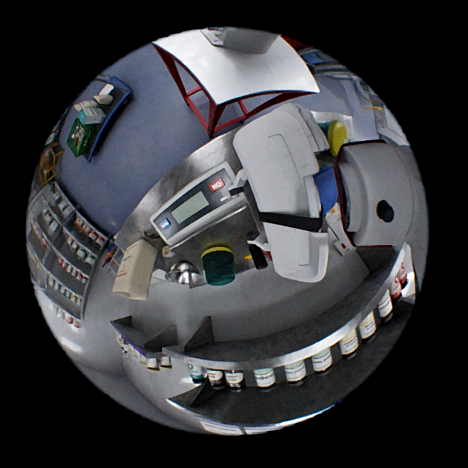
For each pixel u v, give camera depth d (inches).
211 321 18.28
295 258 4.08
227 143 7.19
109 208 34.72
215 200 8.87
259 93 4.23
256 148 3.11
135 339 11.70
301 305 12.91
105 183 25.63
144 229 11.76
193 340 11.58
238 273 22.23
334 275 12.19
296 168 2.56
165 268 20.04
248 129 2.81
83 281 16.12
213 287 23.73
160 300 28.66
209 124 13.06
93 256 28.28
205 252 11.09
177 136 25.72
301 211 3.19
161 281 34.46
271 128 2.30
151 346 10.62
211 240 10.80
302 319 11.28
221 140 6.92
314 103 13.64
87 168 14.52
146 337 16.67
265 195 3.90
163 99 13.07
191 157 7.52
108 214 36.59
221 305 19.99
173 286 29.97
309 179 2.33
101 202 30.22
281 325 12.45
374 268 5.66
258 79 2.68
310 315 10.93
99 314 19.64
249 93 4.12
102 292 30.73
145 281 10.39
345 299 7.74
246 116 19.77
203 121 19.62
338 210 16.63
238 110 22.04
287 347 5.76
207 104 19.06
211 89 3.62
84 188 19.09
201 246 11.22
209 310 20.29
